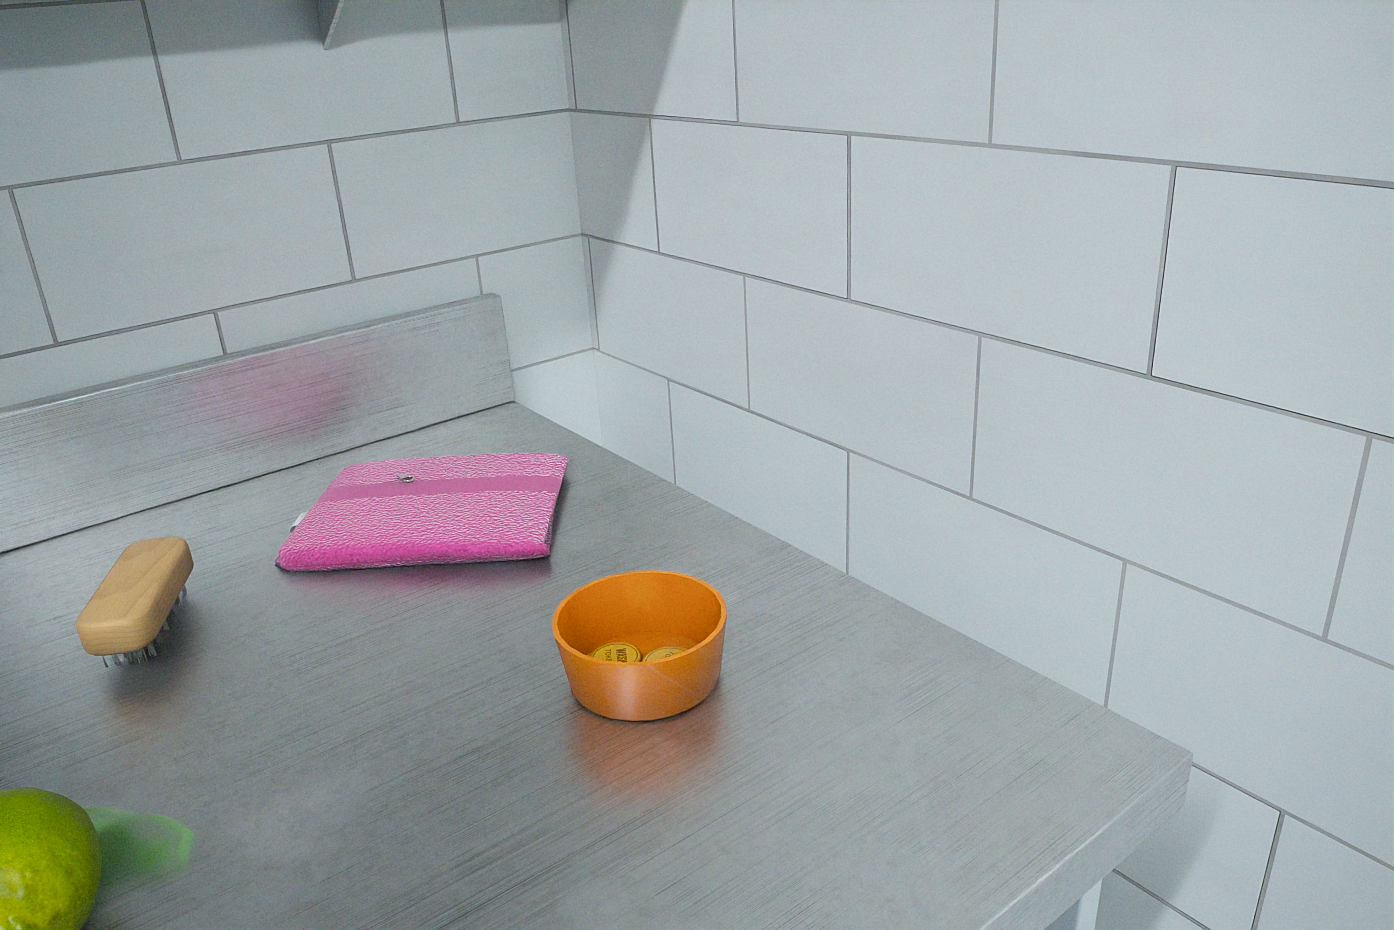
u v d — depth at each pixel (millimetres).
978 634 637
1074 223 503
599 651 510
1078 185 495
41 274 643
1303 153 411
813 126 623
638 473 717
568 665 473
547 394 899
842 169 615
